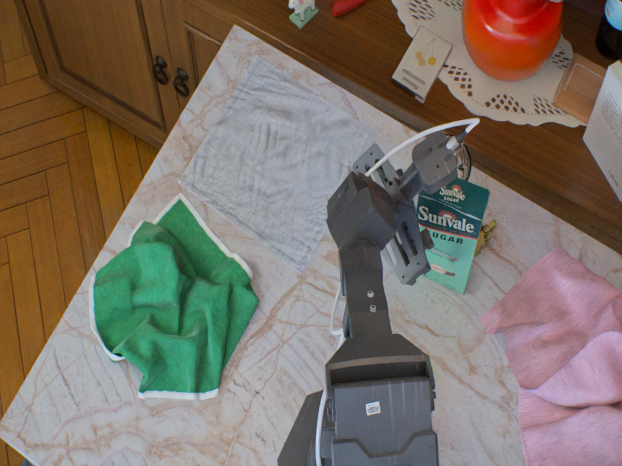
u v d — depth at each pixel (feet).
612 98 4.987
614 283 4.517
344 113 4.894
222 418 4.275
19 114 8.017
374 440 2.772
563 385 4.238
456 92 5.527
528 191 5.438
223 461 4.199
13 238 7.565
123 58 6.914
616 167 5.170
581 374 4.250
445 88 5.544
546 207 5.448
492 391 4.314
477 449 4.211
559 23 5.255
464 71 5.584
